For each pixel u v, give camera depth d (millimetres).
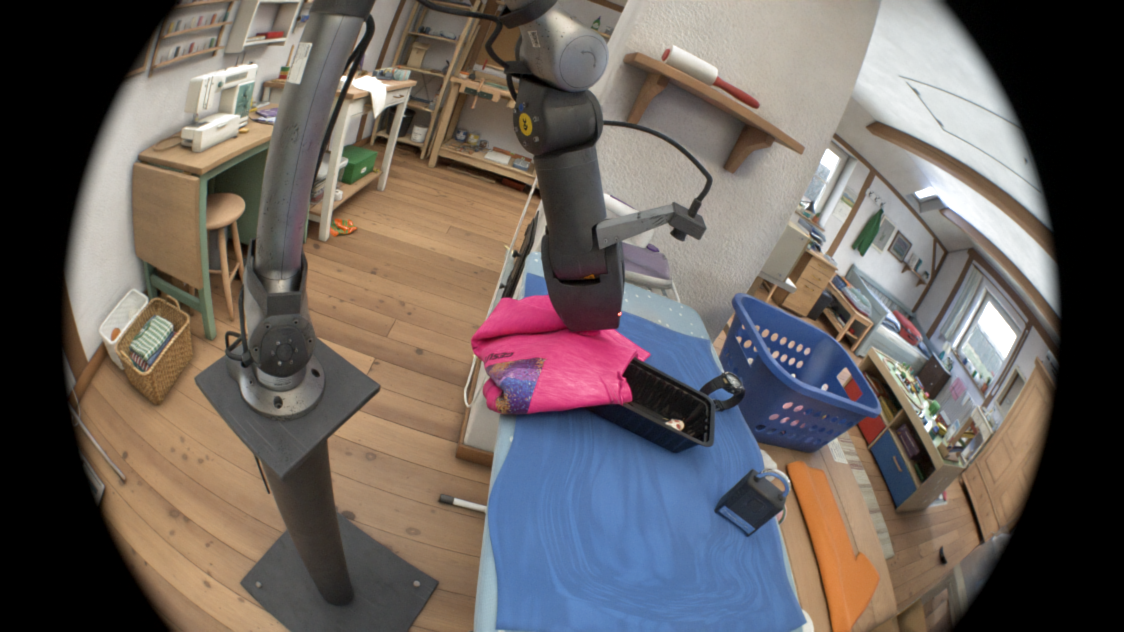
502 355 519
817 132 786
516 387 436
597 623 286
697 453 511
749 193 890
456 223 2843
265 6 1096
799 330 981
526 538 338
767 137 699
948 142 1839
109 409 686
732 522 430
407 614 872
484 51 3385
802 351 1009
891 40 1267
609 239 419
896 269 4595
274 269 284
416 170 3411
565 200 409
